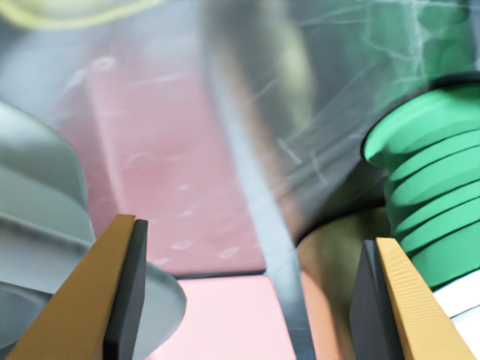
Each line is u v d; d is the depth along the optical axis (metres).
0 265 0.136
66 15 0.197
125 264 0.116
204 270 0.386
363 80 0.268
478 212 0.261
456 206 0.265
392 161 0.299
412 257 0.271
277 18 0.223
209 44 0.226
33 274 0.143
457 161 0.274
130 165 0.274
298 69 0.250
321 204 0.354
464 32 0.258
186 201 0.312
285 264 0.412
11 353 0.090
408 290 0.114
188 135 0.268
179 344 0.365
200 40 0.223
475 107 0.290
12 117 0.170
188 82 0.240
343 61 0.253
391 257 0.123
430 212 0.270
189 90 0.244
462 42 0.263
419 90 0.285
